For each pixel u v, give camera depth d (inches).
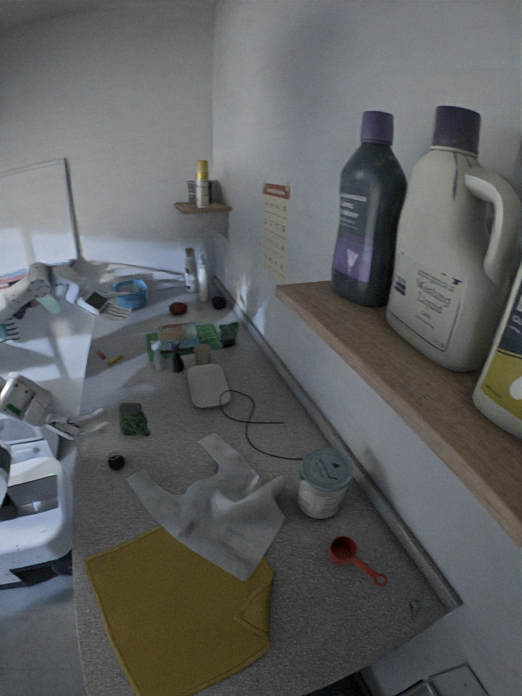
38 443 66.18
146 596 20.13
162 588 20.84
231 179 51.51
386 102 17.25
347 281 17.98
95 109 46.42
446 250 11.10
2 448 42.06
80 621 17.50
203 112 54.18
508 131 10.62
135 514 26.26
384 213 14.91
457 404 10.77
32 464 52.82
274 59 28.53
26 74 36.37
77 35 35.81
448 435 9.48
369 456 28.59
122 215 60.07
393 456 25.17
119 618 18.30
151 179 58.33
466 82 11.39
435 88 13.37
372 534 25.14
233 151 47.87
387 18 13.54
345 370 30.28
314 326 16.38
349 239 17.00
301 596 20.82
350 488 29.37
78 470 29.67
